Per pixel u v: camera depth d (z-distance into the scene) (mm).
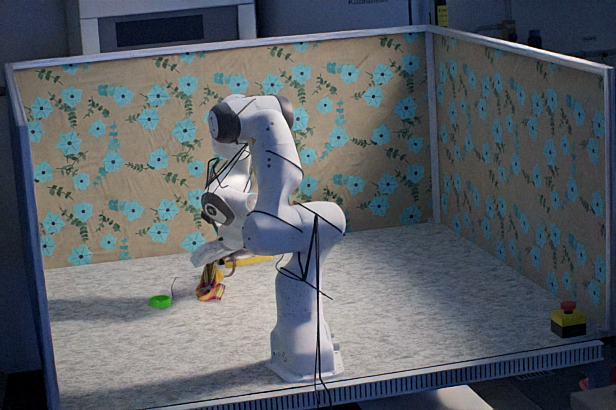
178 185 4162
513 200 3745
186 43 4392
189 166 4158
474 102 3958
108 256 4152
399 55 4257
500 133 3783
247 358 3200
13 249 5028
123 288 3856
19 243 5029
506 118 3725
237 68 4132
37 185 4047
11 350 5107
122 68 4040
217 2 4372
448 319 3397
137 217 4150
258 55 4140
